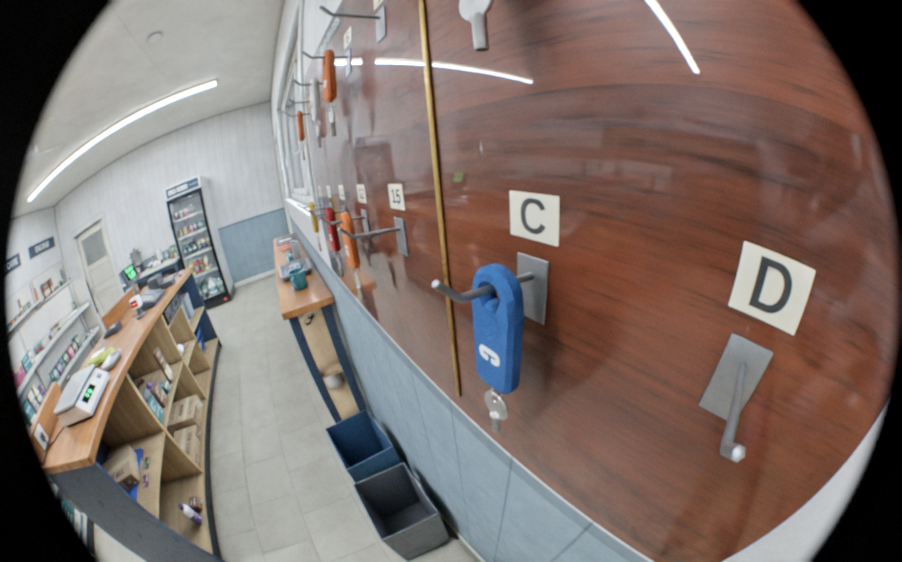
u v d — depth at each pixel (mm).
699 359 94
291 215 2533
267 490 1075
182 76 1260
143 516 310
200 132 2712
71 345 727
